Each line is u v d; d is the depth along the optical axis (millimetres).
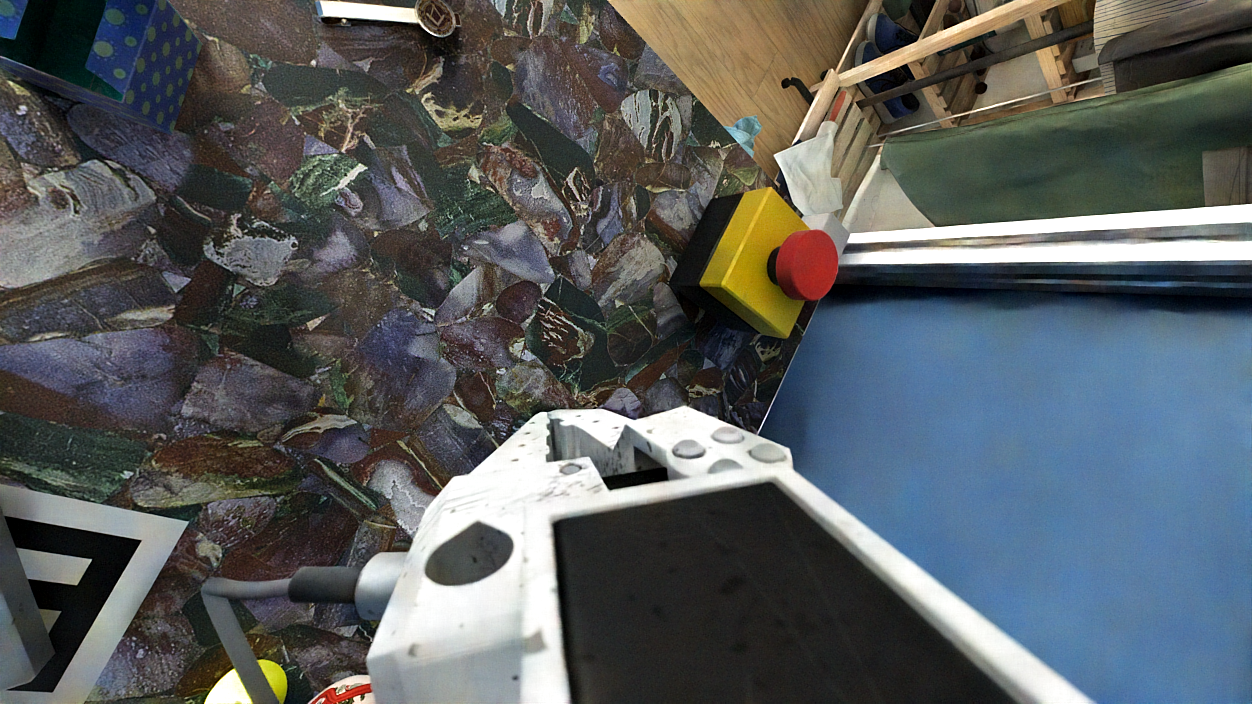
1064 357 226
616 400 282
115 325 166
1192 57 548
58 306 158
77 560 169
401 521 228
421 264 215
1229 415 176
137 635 182
